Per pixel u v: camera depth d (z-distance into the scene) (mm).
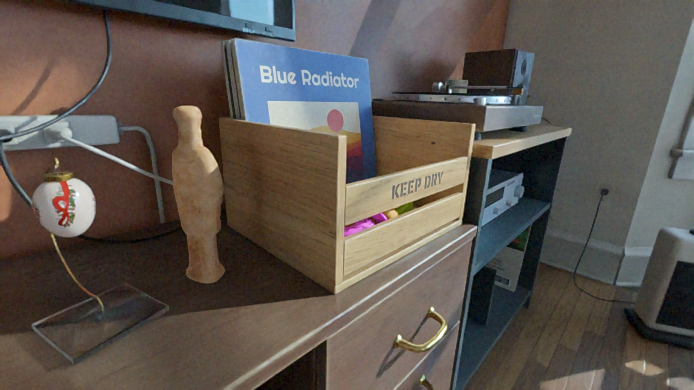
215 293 398
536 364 1039
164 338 323
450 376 738
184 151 373
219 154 685
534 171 1202
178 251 499
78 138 485
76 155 514
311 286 419
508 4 1589
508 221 985
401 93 778
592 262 1550
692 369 1039
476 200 644
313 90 608
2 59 436
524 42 1587
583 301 1379
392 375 511
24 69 452
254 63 520
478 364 923
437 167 519
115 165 555
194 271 419
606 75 1397
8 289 393
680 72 1250
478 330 1055
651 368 1038
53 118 420
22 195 379
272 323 349
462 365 914
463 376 878
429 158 651
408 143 681
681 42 1228
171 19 508
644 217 1424
